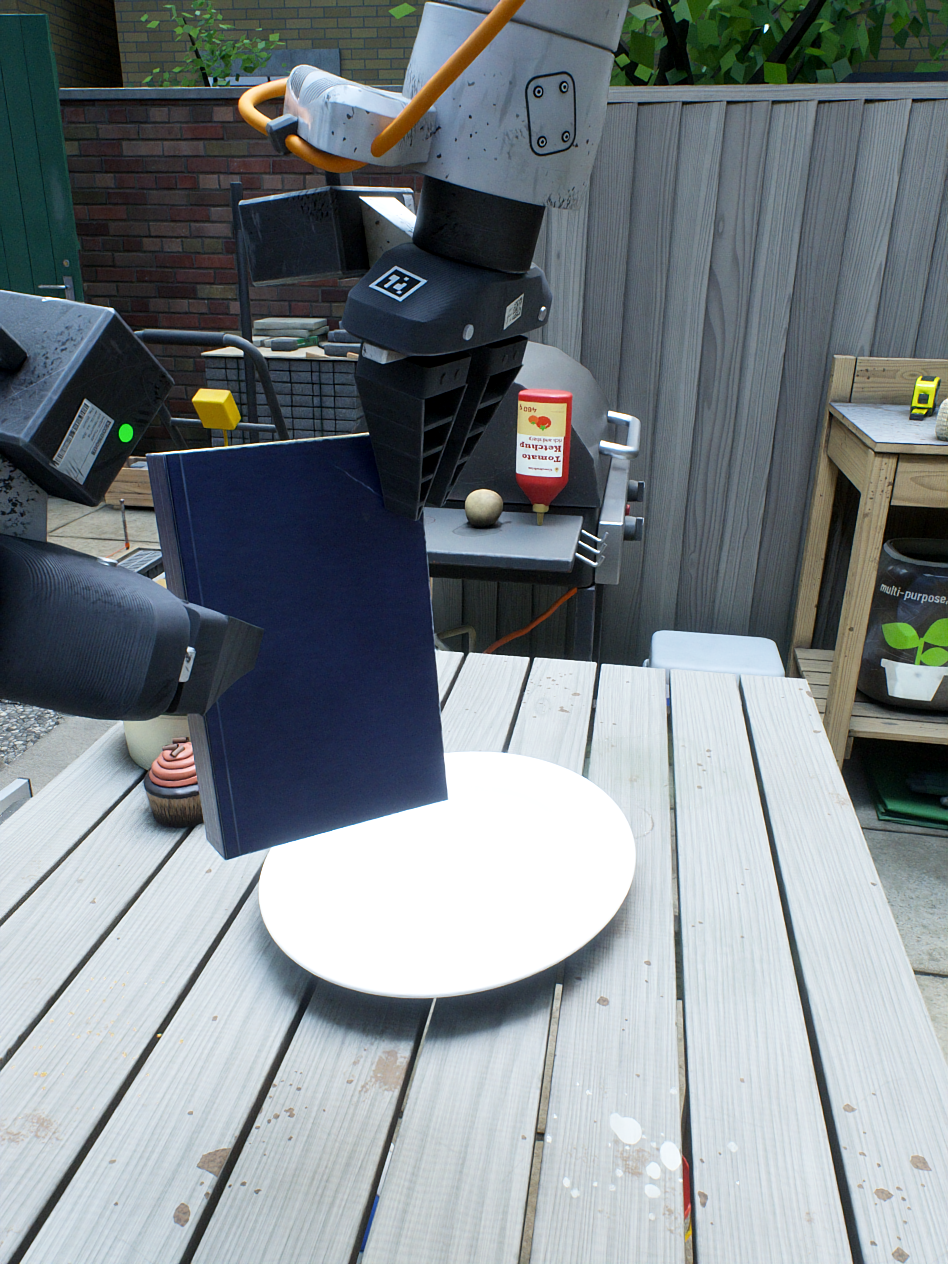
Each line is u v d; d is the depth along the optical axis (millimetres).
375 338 340
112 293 5168
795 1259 458
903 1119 533
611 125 2149
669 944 665
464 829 771
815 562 2356
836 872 745
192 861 746
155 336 2280
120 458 274
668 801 838
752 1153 511
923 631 2005
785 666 2541
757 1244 465
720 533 2434
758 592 2481
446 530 1379
